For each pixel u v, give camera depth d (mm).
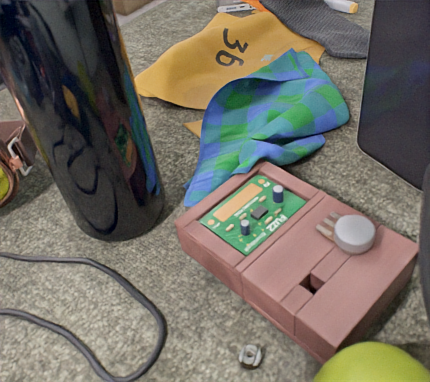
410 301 284
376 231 284
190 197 347
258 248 284
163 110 470
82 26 233
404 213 335
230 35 535
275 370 262
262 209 306
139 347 281
